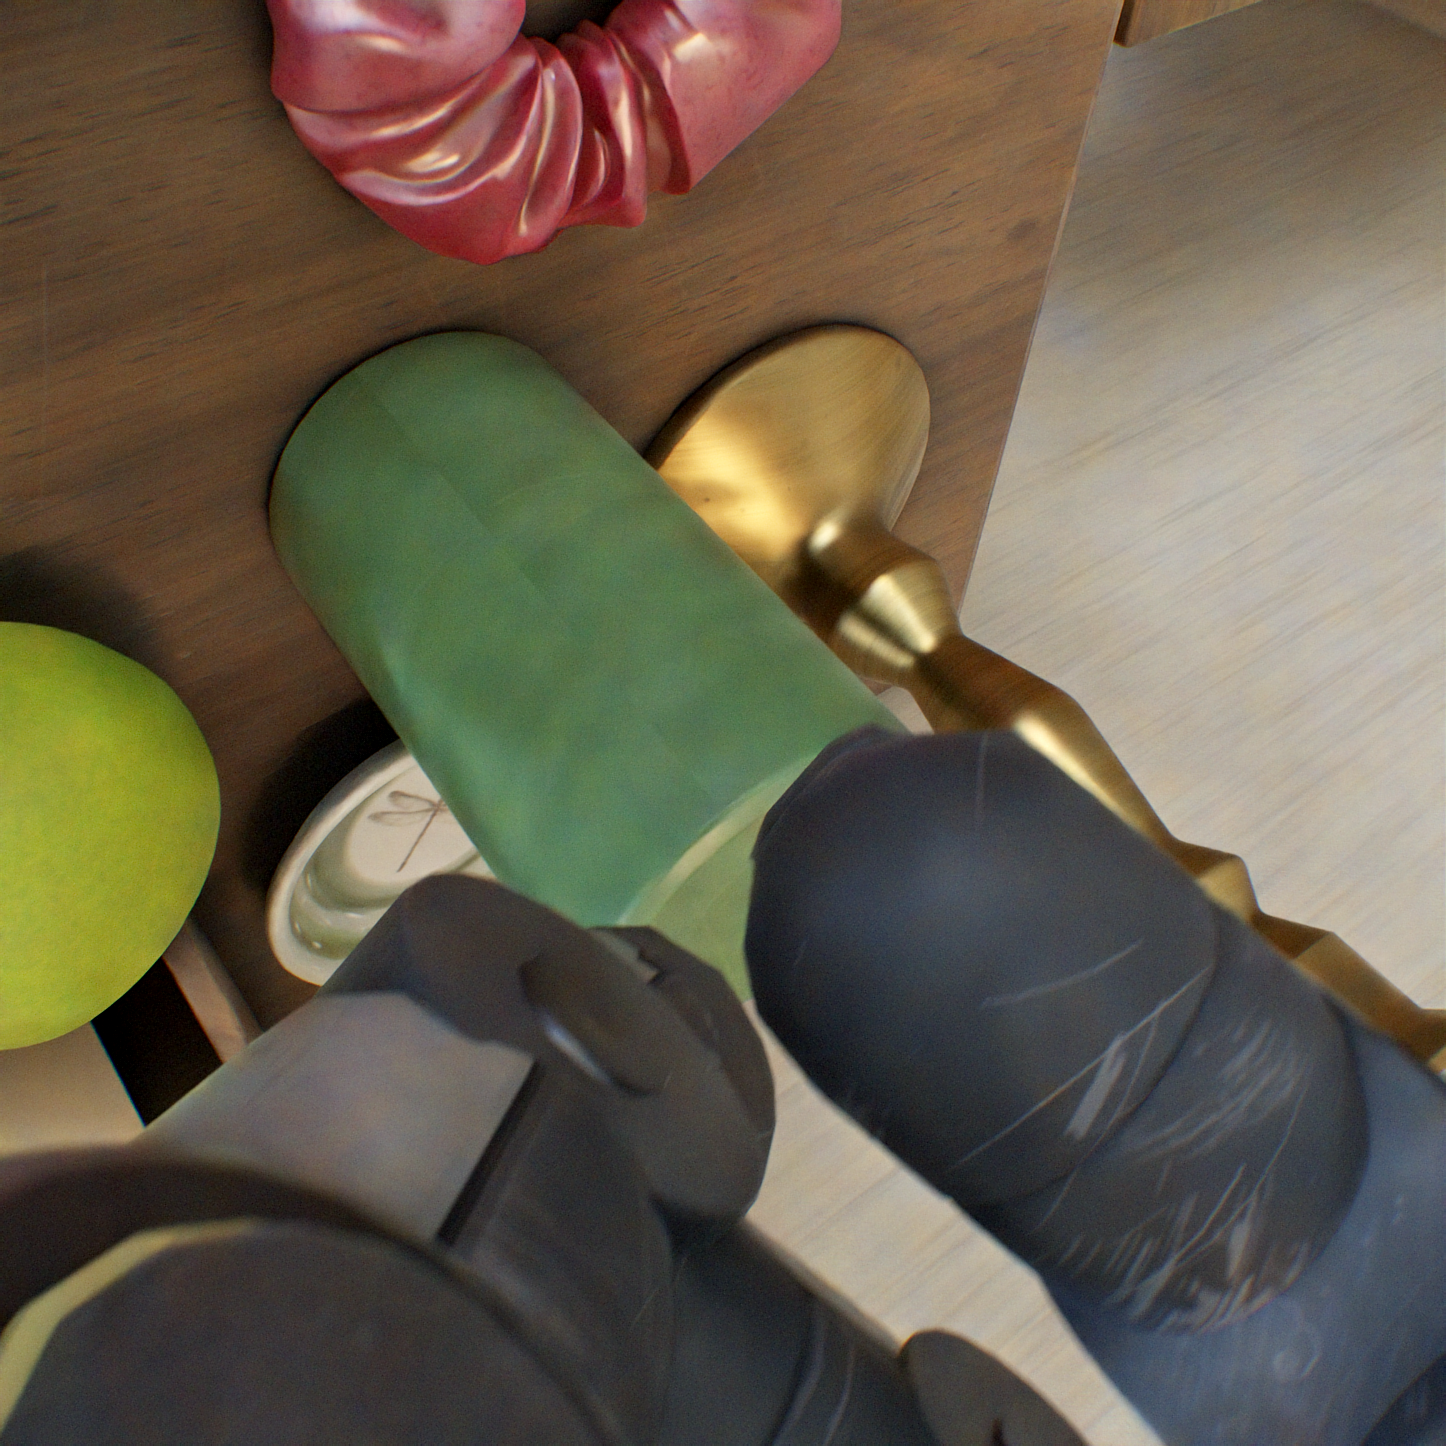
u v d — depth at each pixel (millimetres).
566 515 207
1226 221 705
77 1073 247
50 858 188
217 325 211
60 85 174
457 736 201
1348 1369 58
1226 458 581
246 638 261
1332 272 678
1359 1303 58
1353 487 572
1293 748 480
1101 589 528
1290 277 673
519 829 192
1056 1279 62
